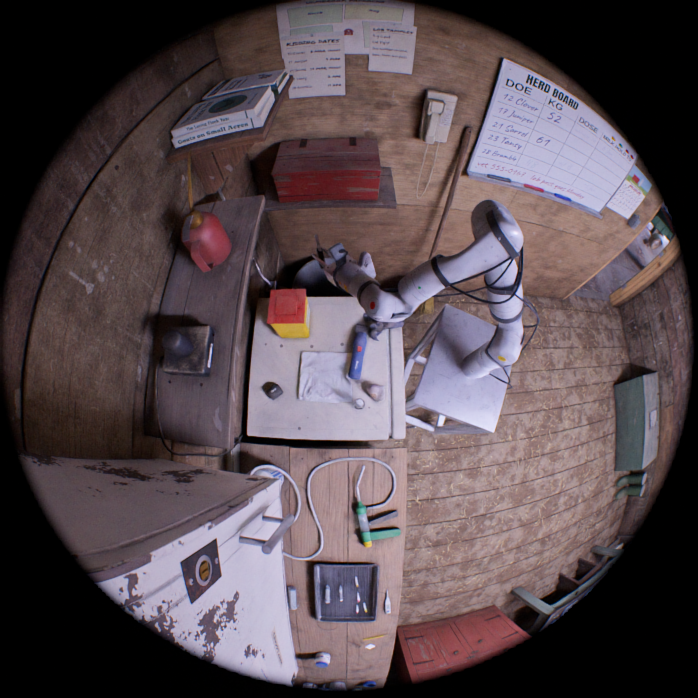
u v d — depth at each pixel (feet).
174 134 1.377
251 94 1.419
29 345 0.590
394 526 2.769
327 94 2.285
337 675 1.791
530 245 4.759
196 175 1.983
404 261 5.768
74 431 0.857
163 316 1.706
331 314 3.708
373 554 2.661
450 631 3.575
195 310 1.712
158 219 1.587
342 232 4.903
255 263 3.824
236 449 2.948
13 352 0.461
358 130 2.835
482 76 1.762
